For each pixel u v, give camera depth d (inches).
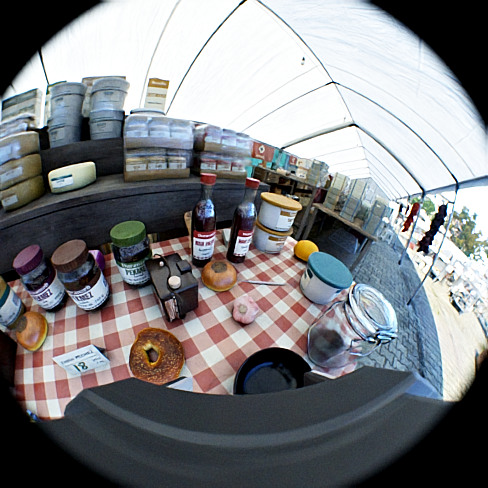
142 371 5.38
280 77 55.47
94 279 7.38
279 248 19.57
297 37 24.22
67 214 9.00
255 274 15.88
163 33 18.01
